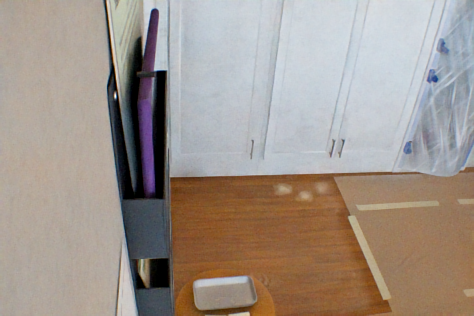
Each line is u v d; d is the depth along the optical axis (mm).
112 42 317
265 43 2139
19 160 131
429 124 2584
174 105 2292
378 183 2724
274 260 2168
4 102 118
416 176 2815
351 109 2455
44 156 159
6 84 119
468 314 1941
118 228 369
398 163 2789
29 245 138
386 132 2596
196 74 2199
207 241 2237
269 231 2327
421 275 2136
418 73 2356
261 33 2103
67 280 186
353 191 2642
